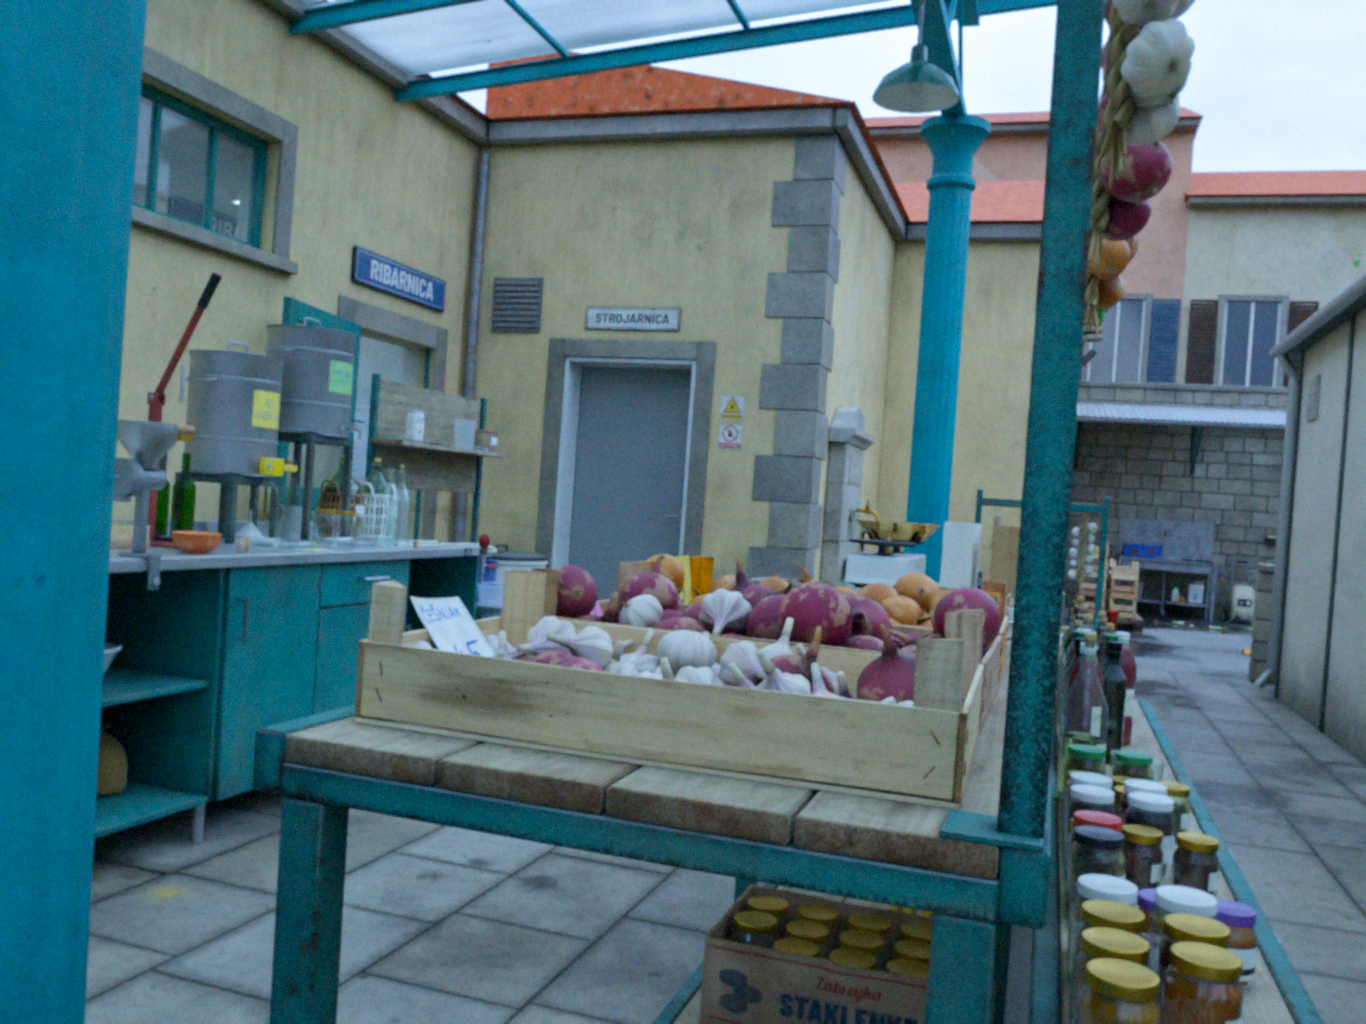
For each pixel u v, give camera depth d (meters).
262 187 6.298
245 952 2.627
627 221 8.036
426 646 0.959
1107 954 1.062
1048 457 0.721
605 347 8.061
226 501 4.132
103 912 2.794
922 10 4.375
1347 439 6.719
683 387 8.114
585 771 0.837
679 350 7.885
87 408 0.632
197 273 5.767
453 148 8.050
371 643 0.940
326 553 3.764
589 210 8.129
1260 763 5.712
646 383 8.204
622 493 8.256
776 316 7.676
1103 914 1.160
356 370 7.011
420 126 7.625
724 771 0.849
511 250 8.324
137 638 3.443
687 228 7.894
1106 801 1.684
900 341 10.445
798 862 0.755
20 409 0.588
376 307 7.277
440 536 8.276
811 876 0.752
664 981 2.640
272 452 3.976
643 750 0.867
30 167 0.584
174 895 2.944
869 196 8.981
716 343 7.821
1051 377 0.721
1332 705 6.600
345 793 0.867
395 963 2.631
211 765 3.361
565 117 8.100
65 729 0.633
